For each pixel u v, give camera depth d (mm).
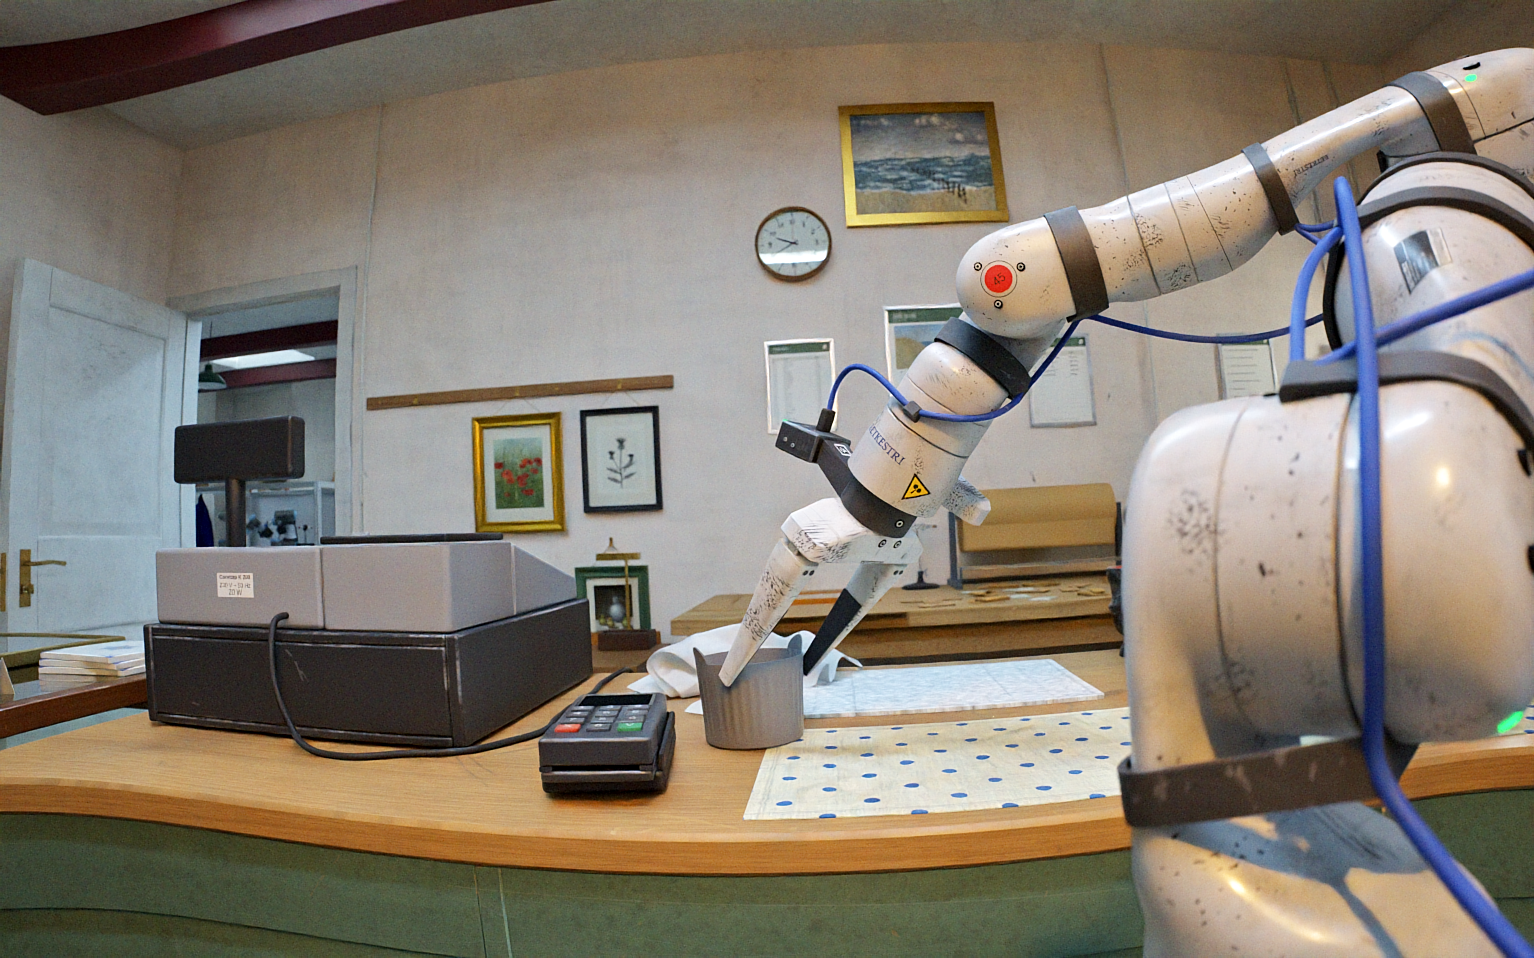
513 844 481
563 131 3109
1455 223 246
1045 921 458
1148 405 2872
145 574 2865
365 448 3068
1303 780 162
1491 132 375
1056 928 457
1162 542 193
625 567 2856
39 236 2521
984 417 571
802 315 2984
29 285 2329
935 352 581
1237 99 2931
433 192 3131
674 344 3009
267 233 3182
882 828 472
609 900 478
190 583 705
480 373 3055
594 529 2978
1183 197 483
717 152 3056
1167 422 217
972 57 3018
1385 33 2667
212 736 665
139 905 500
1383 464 154
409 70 2956
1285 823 187
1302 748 164
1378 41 2724
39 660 805
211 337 6528
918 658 2864
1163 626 192
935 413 570
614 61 3087
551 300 3056
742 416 2972
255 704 680
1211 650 183
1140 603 196
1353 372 176
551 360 3038
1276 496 172
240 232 3195
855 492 619
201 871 499
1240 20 2701
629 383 2995
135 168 2970
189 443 746
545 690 870
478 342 3065
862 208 2987
